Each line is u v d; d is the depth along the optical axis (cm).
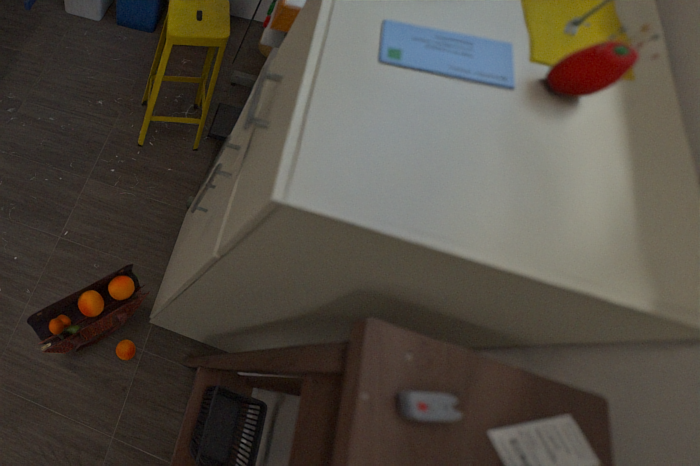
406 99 32.5
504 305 30.7
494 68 33.1
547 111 31.4
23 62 157.4
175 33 94.5
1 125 144.6
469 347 41.0
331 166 30.1
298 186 29.5
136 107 145.6
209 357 80.6
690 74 31.8
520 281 27.0
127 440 100.6
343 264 34.5
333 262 34.9
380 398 28.9
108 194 130.8
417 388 29.0
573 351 32.5
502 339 36.3
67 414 103.6
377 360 30.0
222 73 150.9
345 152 30.6
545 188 28.6
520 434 27.5
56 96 149.3
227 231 41.6
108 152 137.8
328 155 30.5
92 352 109.9
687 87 31.6
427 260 28.9
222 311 67.4
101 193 131.0
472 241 27.2
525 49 34.2
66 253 122.6
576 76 29.8
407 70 33.8
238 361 62.0
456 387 29.0
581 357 31.8
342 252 32.6
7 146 140.5
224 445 81.1
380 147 30.6
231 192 48.7
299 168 30.1
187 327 96.1
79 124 143.4
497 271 26.9
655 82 32.2
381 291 36.6
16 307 116.1
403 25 35.6
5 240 125.2
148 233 124.3
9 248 124.0
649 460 25.9
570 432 27.4
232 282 50.8
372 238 29.0
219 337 92.1
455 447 27.4
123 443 100.4
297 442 38.6
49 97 149.3
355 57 34.6
